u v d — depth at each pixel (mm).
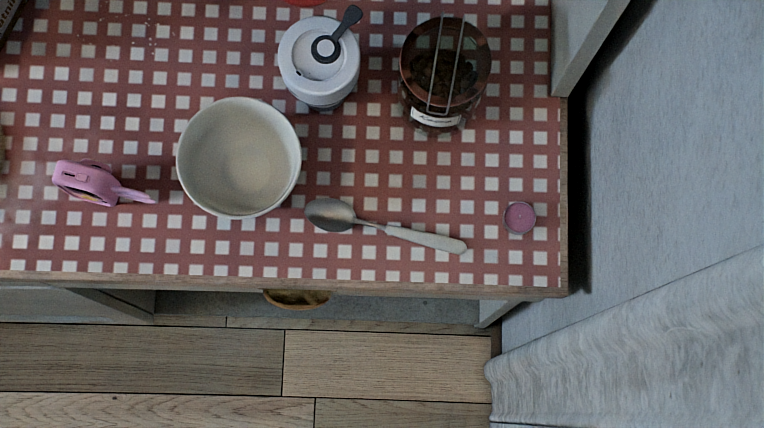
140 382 2016
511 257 1198
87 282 1208
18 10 1241
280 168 1200
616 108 1115
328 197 1210
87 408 2006
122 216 1205
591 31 1026
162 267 1193
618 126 1103
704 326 738
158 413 2005
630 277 1031
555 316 1434
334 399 2010
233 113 1188
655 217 949
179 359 2025
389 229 1189
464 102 1098
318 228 1203
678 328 789
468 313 1944
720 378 723
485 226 1205
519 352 1560
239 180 1206
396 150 1222
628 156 1055
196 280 1191
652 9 990
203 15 1254
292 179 1164
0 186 1211
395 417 2004
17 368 2021
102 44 1246
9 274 1191
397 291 1206
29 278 1191
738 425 675
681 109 883
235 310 1943
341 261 1196
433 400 2011
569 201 1358
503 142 1225
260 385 2016
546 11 1257
